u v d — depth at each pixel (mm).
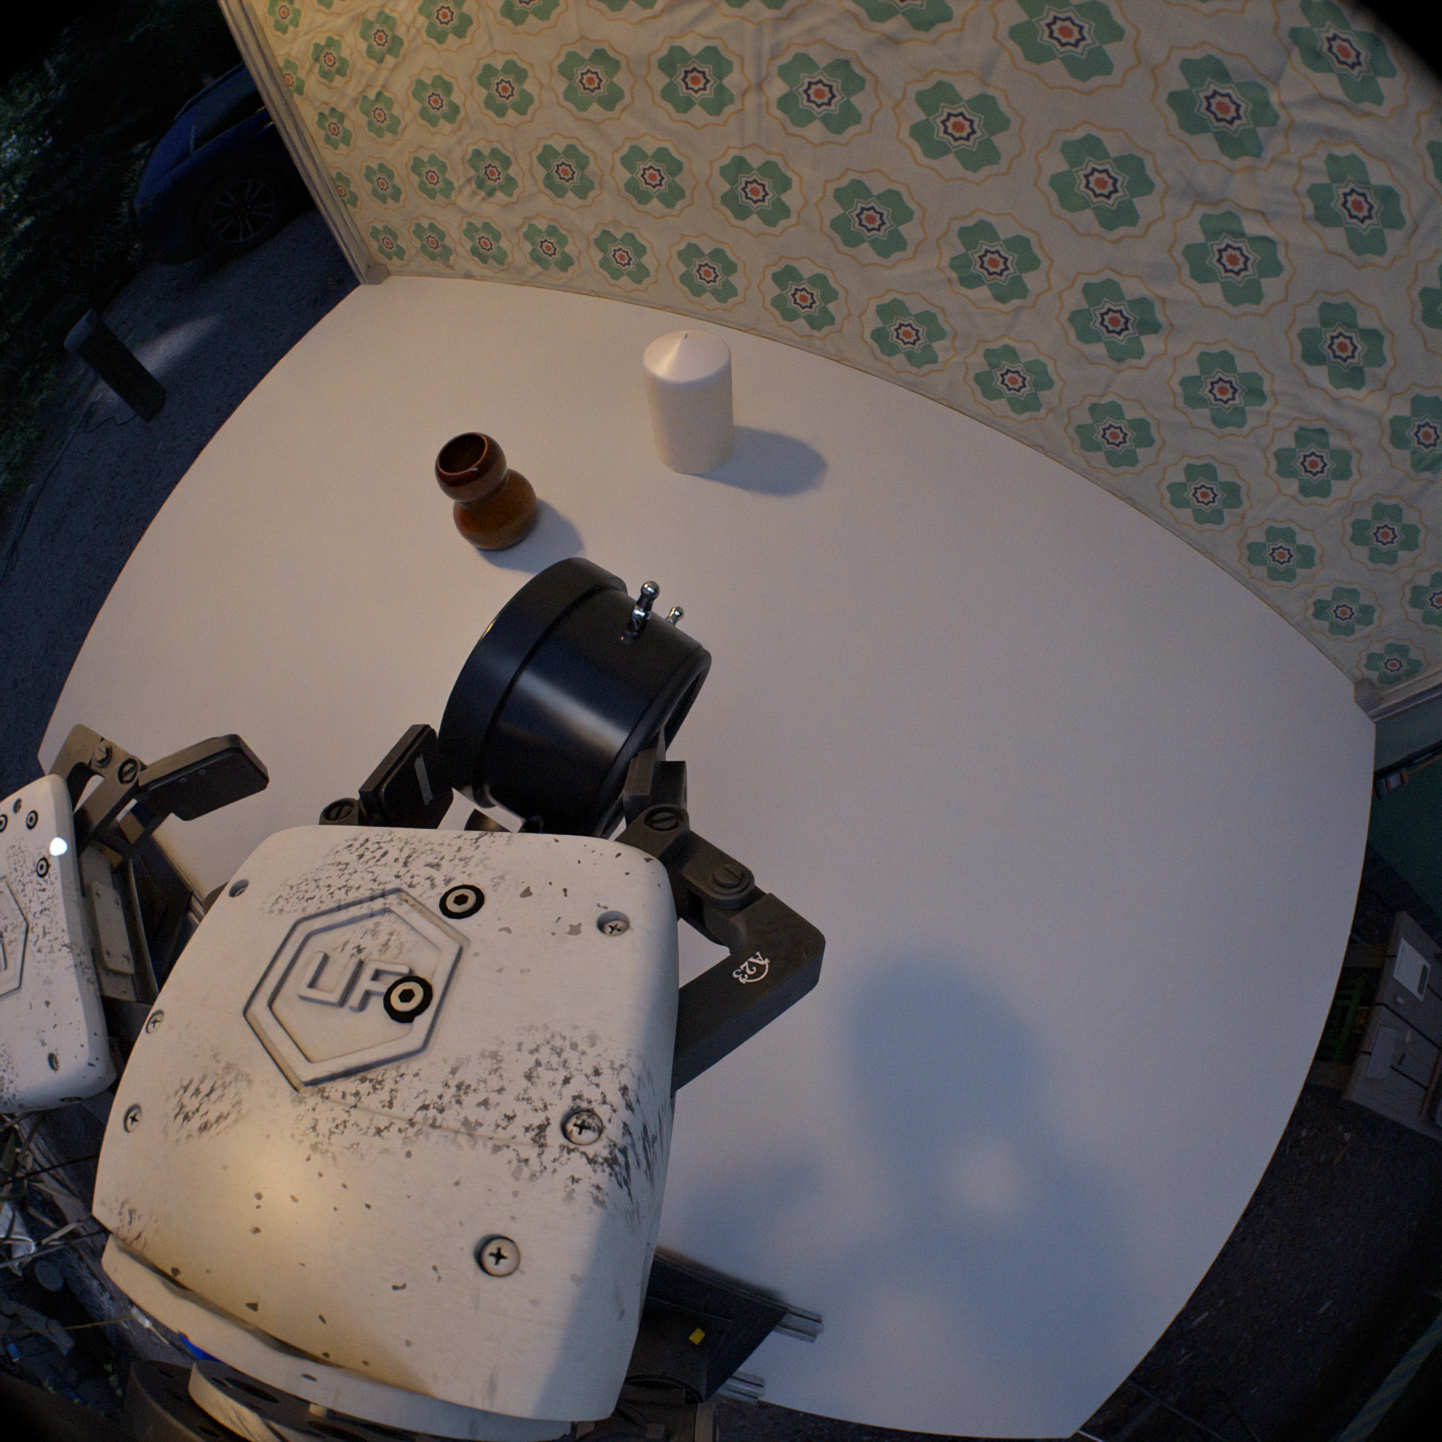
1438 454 188
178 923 394
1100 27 114
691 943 415
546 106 334
